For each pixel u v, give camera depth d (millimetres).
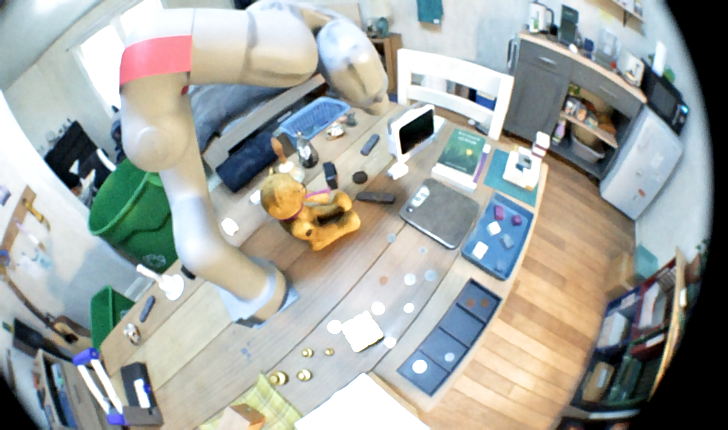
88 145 2359
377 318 428
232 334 452
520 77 1151
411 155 679
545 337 703
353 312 447
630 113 548
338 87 279
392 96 2251
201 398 343
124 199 1206
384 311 434
